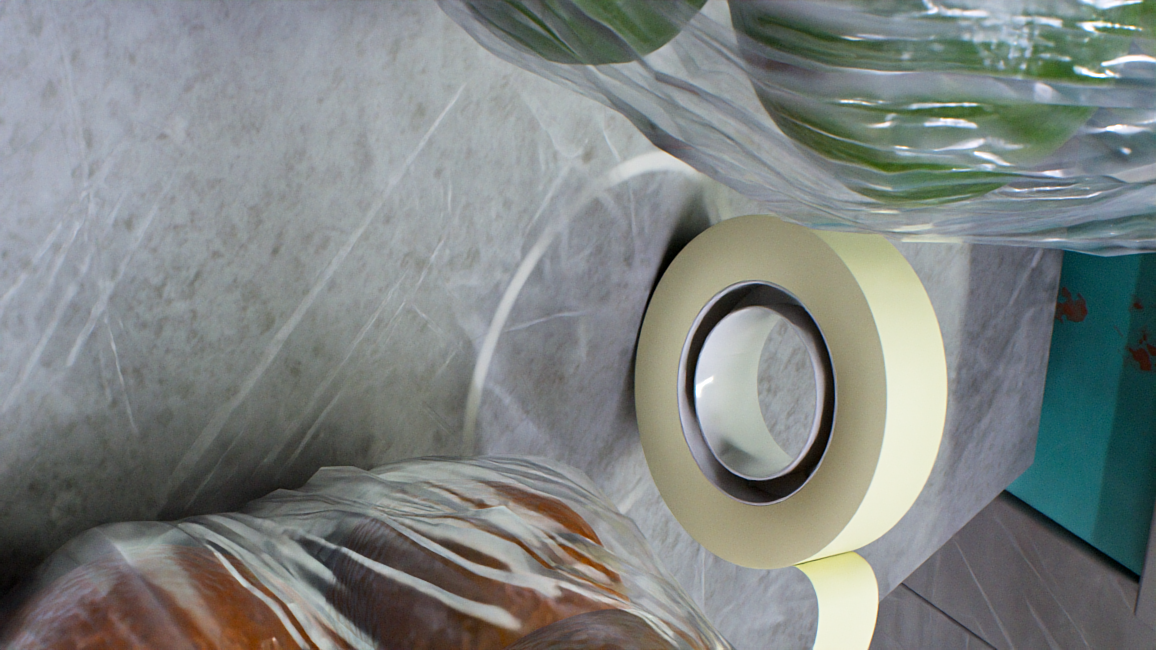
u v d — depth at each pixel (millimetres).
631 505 400
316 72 293
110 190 277
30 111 263
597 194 349
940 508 494
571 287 356
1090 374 515
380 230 317
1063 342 517
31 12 256
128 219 282
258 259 302
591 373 371
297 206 302
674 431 372
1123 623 544
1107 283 496
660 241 368
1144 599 519
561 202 344
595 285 360
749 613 452
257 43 283
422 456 349
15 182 266
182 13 272
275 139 293
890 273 347
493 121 323
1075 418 526
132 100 273
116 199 279
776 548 358
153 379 298
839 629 358
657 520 409
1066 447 533
